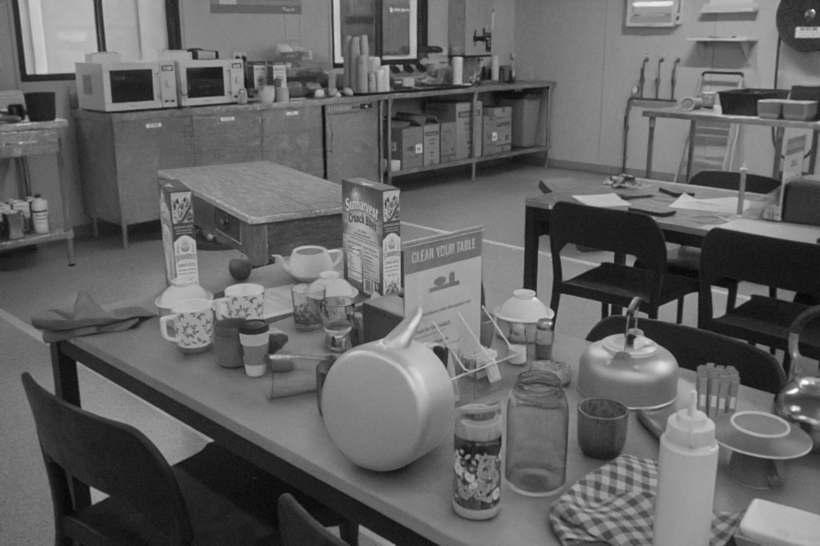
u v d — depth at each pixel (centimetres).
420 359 132.5
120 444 141.8
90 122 562.6
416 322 136.9
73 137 582.5
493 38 882.1
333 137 672.4
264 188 365.5
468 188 787.4
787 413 142.3
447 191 773.0
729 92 530.5
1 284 493.1
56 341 200.6
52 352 210.1
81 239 598.8
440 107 798.3
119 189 552.6
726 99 534.6
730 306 342.2
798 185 306.4
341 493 137.0
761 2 719.7
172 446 300.8
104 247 576.6
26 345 397.5
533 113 875.7
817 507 126.0
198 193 360.6
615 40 822.5
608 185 384.6
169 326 202.3
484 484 121.1
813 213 305.0
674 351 186.5
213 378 173.2
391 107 794.4
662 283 335.3
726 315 296.8
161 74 570.3
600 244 314.0
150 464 140.9
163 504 143.8
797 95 513.2
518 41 903.0
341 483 134.9
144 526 171.8
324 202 335.7
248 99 640.4
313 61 719.1
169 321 201.7
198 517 175.3
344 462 139.4
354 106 683.0
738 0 732.1
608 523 118.1
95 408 331.1
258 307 195.4
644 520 120.2
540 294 472.2
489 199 736.2
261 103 622.3
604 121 847.6
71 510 177.0
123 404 334.6
